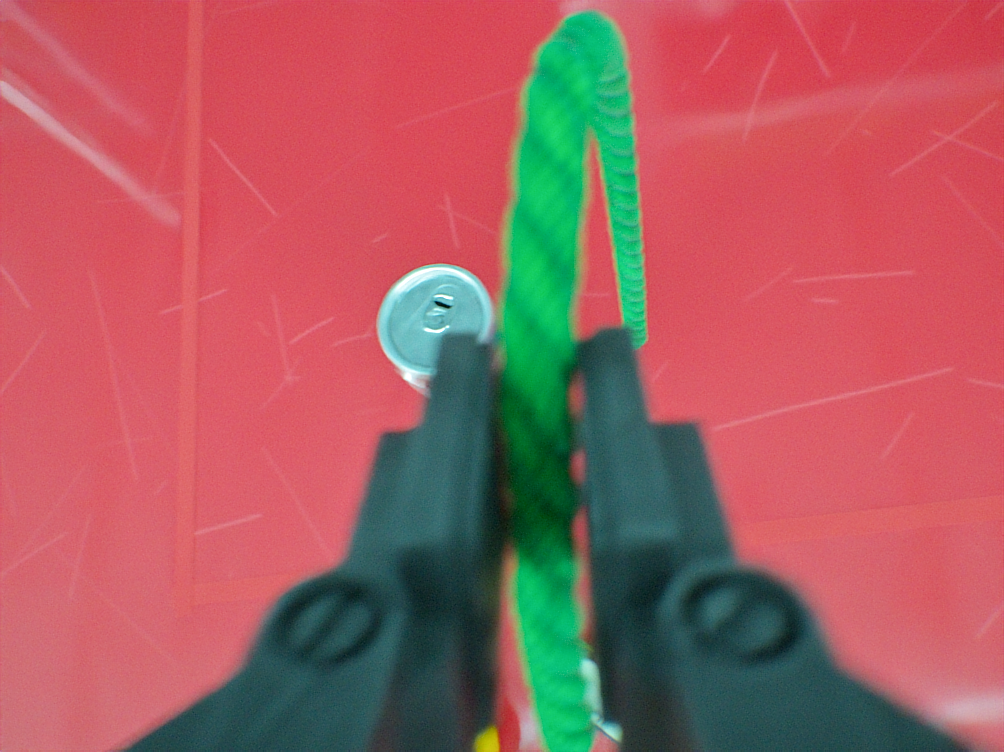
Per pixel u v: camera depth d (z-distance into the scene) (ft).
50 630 1.845
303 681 0.189
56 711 1.789
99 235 2.128
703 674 0.183
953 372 1.594
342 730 0.177
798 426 1.627
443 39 2.072
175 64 2.237
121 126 2.216
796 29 1.871
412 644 0.214
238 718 0.181
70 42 2.344
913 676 1.465
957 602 1.483
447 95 2.022
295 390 1.884
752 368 1.678
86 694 1.785
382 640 0.198
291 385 1.890
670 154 1.850
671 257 1.782
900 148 1.742
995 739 1.413
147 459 1.915
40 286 2.123
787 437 1.626
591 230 1.839
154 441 1.924
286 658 0.203
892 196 1.716
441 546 0.216
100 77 2.282
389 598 0.209
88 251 2.121
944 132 1.731
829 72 1.824
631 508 0.220
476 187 1.932
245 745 0.175
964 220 1.671
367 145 2.030
